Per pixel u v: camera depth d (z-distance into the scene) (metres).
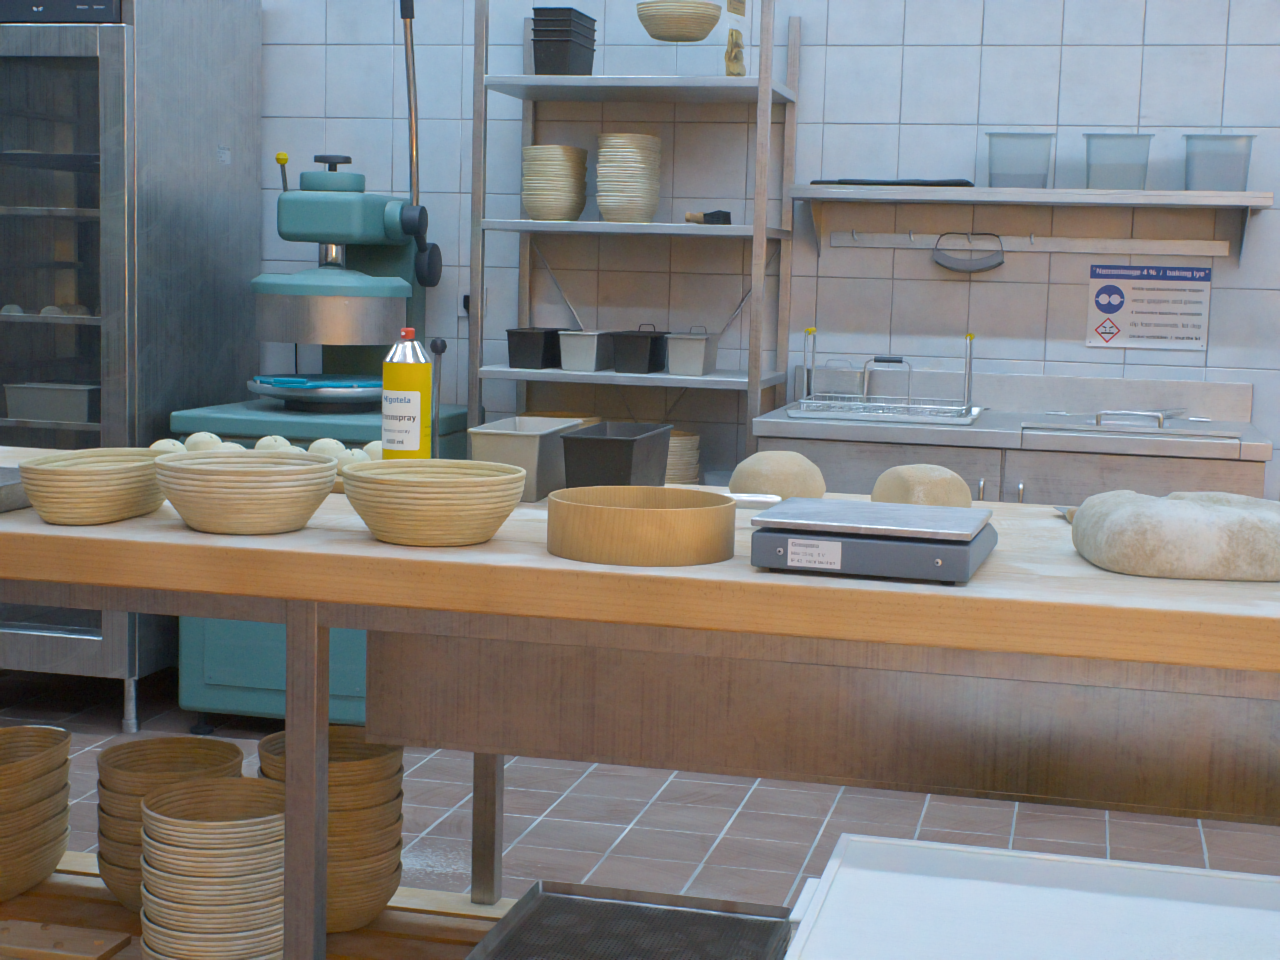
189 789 2.627
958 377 4.987
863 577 2.071
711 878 3.836
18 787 2.882
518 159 5.226
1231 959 1.642
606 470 2.584
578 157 4.901
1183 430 4.320
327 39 5.319
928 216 4.981
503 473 2.322
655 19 4.757
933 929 1.693
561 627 2.143
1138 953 1.649
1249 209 4.594
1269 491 4.853
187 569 2.188
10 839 2.877
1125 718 2.157
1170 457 4.282
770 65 4.580
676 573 2.061
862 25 4.970
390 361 2.543
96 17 4.601
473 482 2.159
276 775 2.774
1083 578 2.108
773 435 4.470
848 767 2.239
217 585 2.181
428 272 5.026
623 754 2.303
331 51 5.320
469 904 2.964
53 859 2.996
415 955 2.741
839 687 2.231
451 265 5.305
